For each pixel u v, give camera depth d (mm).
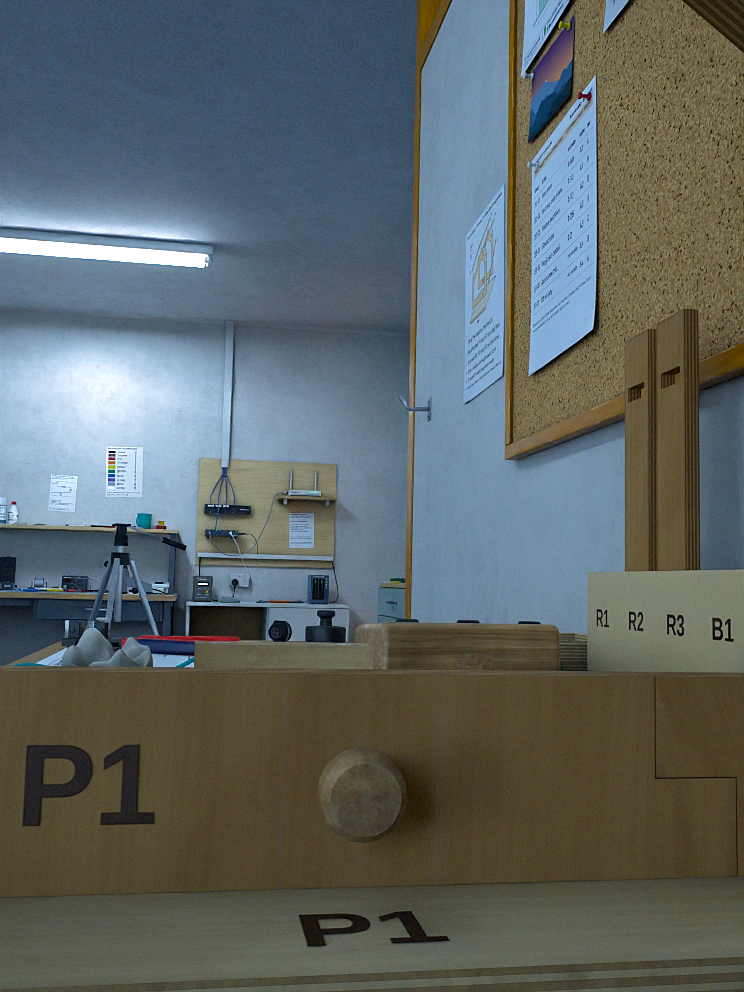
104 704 197
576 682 215
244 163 3553
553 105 1193
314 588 5361
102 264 4740
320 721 204
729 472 790
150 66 2896
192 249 4408
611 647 775
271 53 2808
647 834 214
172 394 5633
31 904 188
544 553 1208
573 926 183
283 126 3257
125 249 4376
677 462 738
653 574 708
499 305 1432
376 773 188
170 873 196
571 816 212
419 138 2045
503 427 1395
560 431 1122
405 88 2987
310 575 5402
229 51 2803
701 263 825
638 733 216
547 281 1193
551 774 212
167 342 5654
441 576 1718
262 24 2663
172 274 4869
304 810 202
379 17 2616
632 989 166
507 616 1343
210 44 2769
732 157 783
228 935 174
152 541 5541
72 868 193
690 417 730
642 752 216
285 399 5743
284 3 2564
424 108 2014
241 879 199
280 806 201
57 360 5538
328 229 4196
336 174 3629
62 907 186
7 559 5201
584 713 214
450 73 1800
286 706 203
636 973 166
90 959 161
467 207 1641
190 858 197
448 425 1711
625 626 751
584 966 165
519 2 1360
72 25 2690
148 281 4993
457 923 183
